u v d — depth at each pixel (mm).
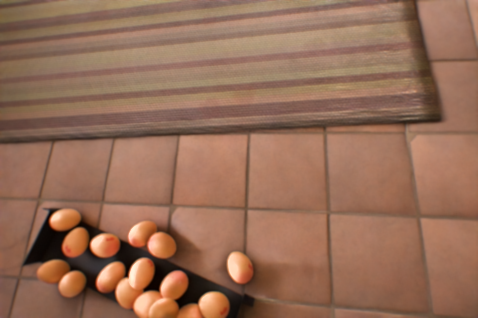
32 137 613
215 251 491
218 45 611
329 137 520
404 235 454
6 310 515
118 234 526
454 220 450
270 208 501
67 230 540
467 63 523
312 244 471
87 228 535
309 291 451
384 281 439
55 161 594
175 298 449
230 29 619
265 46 592
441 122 498
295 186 503
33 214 565
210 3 650
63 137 601
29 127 622
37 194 577
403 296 430
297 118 534
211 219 508
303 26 593
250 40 602
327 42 573
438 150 485
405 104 510
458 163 474
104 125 594
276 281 462
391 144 499
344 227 471
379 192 479
